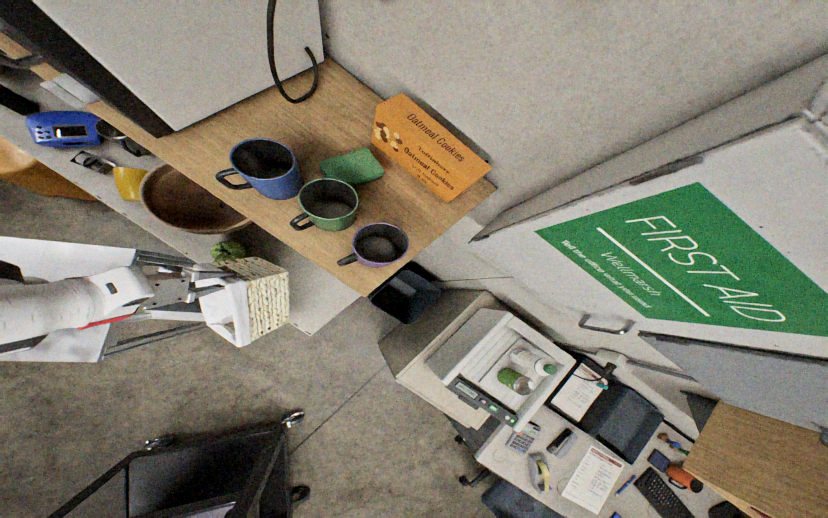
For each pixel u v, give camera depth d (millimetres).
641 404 1294
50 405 1348
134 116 369
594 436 1148
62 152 766
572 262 421
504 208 630
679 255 290
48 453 1319
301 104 500
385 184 514
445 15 345
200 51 354
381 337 1776
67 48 272
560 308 605
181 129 445
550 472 1137
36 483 1293
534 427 1131
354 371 1704
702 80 261
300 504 1526
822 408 435
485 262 985
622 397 1216
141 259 776
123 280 373
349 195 434
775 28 212
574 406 1204
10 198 1441
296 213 467
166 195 746
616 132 346
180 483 1268
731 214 223
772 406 517
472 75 394
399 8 372
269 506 1334
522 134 430
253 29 375
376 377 1729
